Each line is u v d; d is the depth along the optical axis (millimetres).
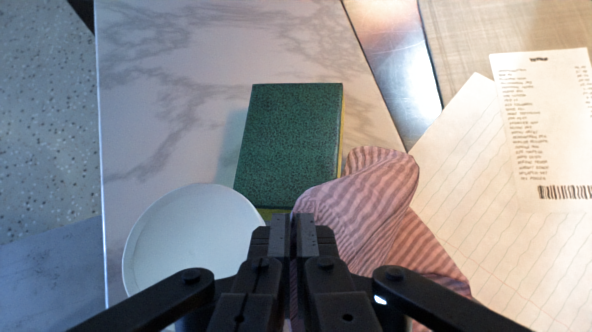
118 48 392
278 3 391
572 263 259
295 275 173
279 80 351
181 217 206
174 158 331
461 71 327
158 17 403
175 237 202
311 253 125
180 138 338
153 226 206
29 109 1656
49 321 341
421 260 253
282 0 392
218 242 198
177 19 399
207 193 210
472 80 322
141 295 103
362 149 296
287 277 125
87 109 1617
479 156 294
